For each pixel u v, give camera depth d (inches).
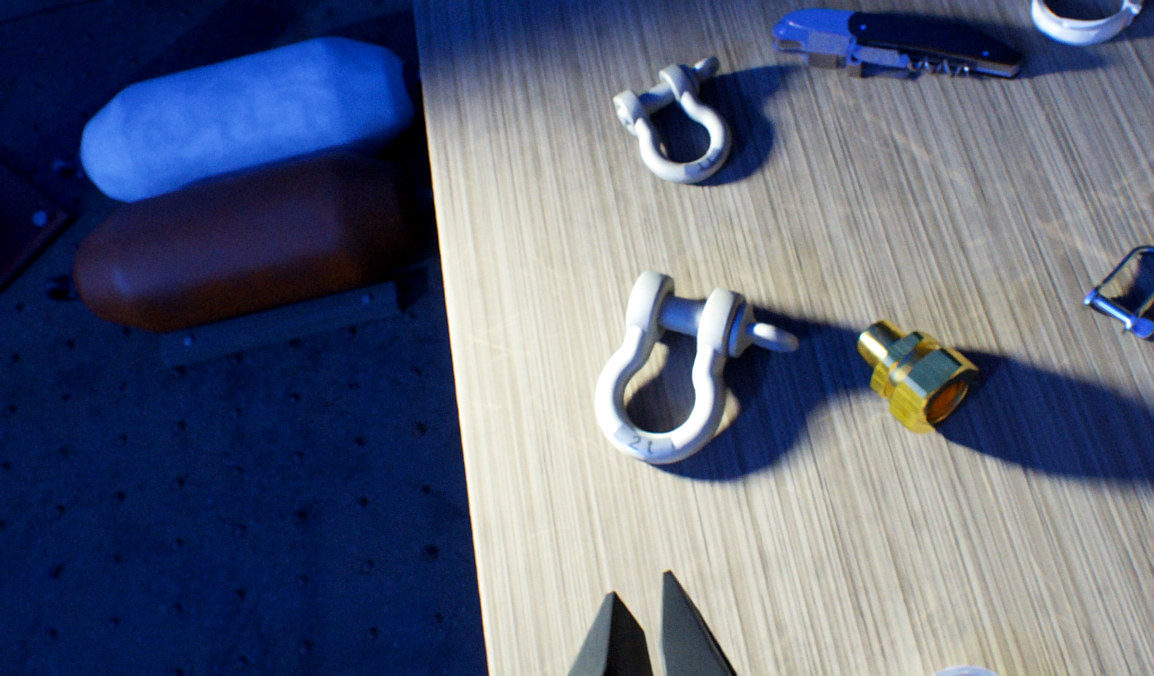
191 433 58.25
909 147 22.41
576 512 20.15
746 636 18.76
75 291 58.07
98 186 61.16
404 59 67.16
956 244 21.33
